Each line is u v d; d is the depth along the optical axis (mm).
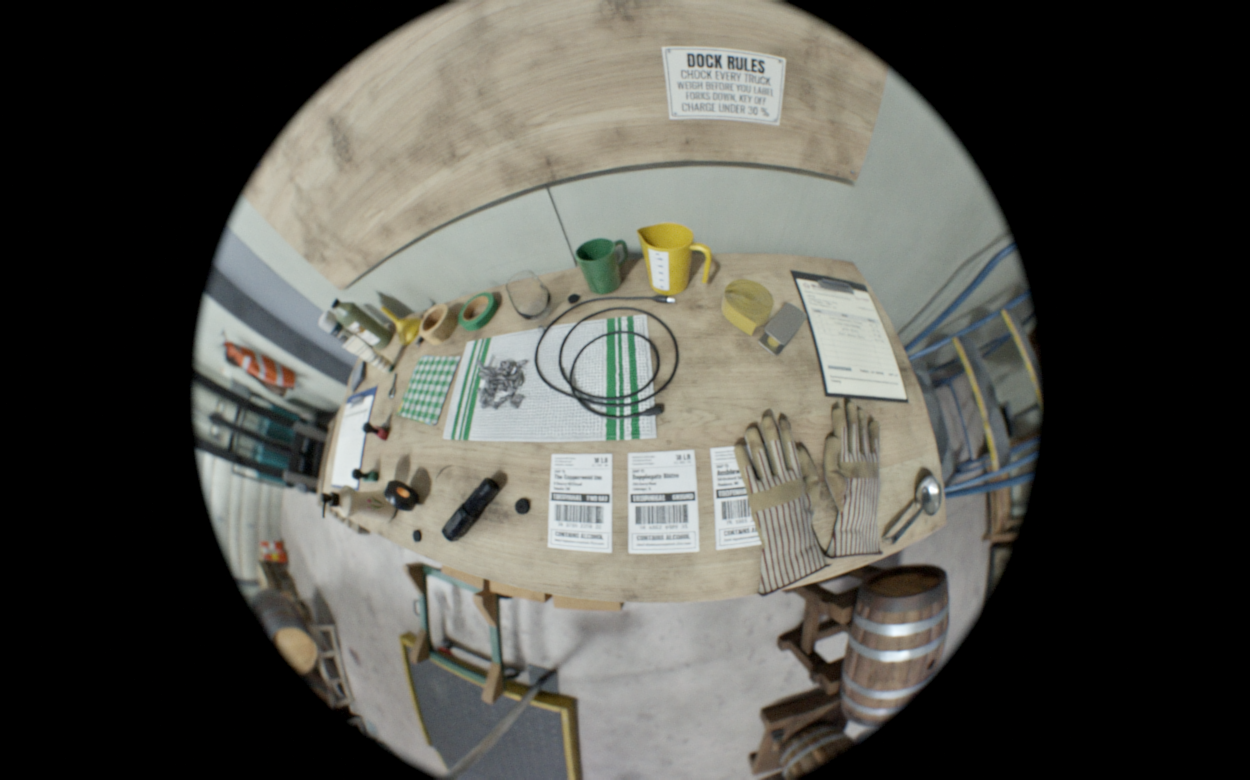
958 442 776
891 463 276
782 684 594
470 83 172
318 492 1430
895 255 408
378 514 356
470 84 173
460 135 255
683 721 600
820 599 567
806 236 457
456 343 552
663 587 291
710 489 336
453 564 343
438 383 506
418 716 527
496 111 232
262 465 869
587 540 335
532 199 424
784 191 367
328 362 1107
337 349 1081
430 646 796
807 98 168
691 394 398
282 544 1363
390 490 346
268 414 1018
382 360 528
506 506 375
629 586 299
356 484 445
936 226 258
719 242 522
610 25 116
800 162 287
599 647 881
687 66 174
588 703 723
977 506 534
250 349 577
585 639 908
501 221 464
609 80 206
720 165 347
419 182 315
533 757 462
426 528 377
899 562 685
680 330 449
